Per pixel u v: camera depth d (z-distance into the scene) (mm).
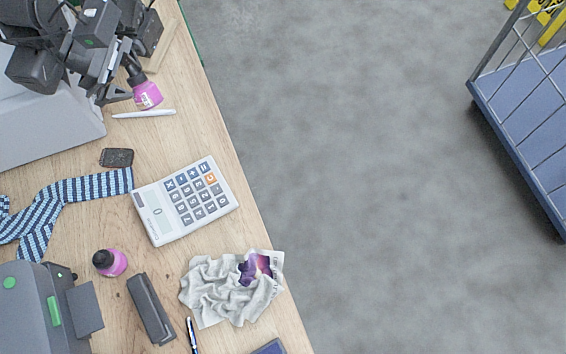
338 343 1491
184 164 923
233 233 868
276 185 1695
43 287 721
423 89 1817
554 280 1538
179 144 939
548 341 1471
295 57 1894
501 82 1625
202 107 968
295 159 1730
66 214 894
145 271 848
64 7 997
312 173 1707
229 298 811
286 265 1588
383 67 1861
